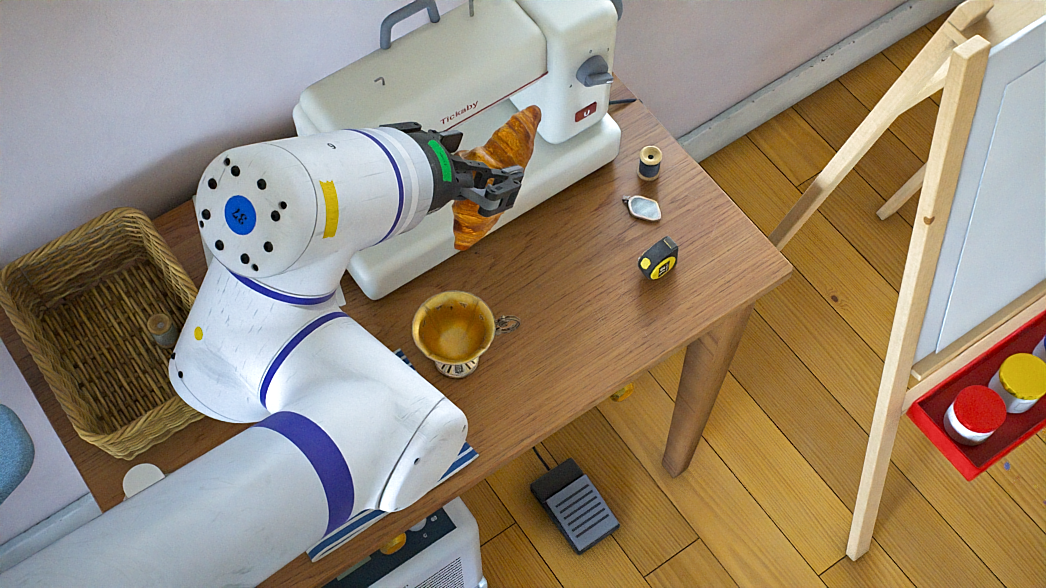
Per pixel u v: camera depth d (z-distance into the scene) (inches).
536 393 59.50
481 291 62.03
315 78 64.63
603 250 63.13
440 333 59.19
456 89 54.19
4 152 55.79
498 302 61.75
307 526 35.53
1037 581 85.00
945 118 52.71
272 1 58.54
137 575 31.48
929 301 63.87
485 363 60.22
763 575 85.05
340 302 61.71
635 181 65.04
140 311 61.15
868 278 95.63
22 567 31.01
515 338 60.84
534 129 49.69
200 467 34.67
